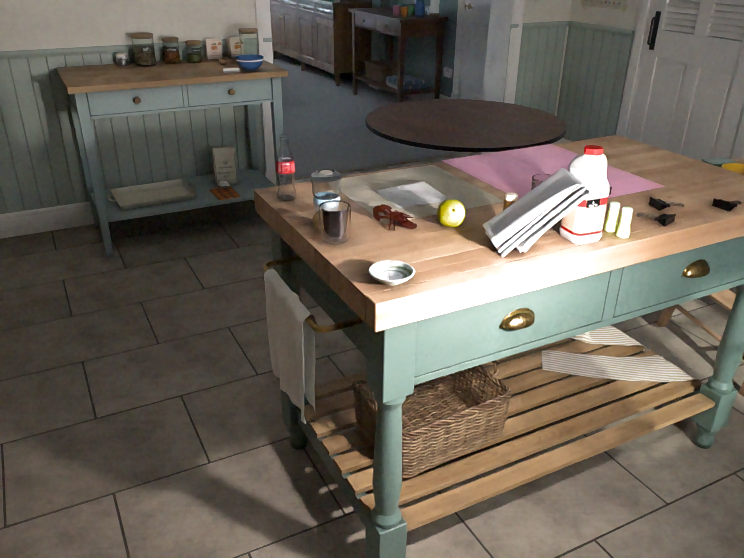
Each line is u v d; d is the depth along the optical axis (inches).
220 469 86.47
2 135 143.01
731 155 161.35
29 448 89.66
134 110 132.31
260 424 94.47
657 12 171.64
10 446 89.98
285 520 79.02
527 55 196.78
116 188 151.62
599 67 191.83
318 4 303.75
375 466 63.31
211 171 167.30
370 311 53.09
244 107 164.50
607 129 193.79
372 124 145.87
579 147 91.72
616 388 89.10
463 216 65.00
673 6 168.73
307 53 326.25
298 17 327.09
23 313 121.33
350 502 74.40
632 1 177.76
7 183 147.26
